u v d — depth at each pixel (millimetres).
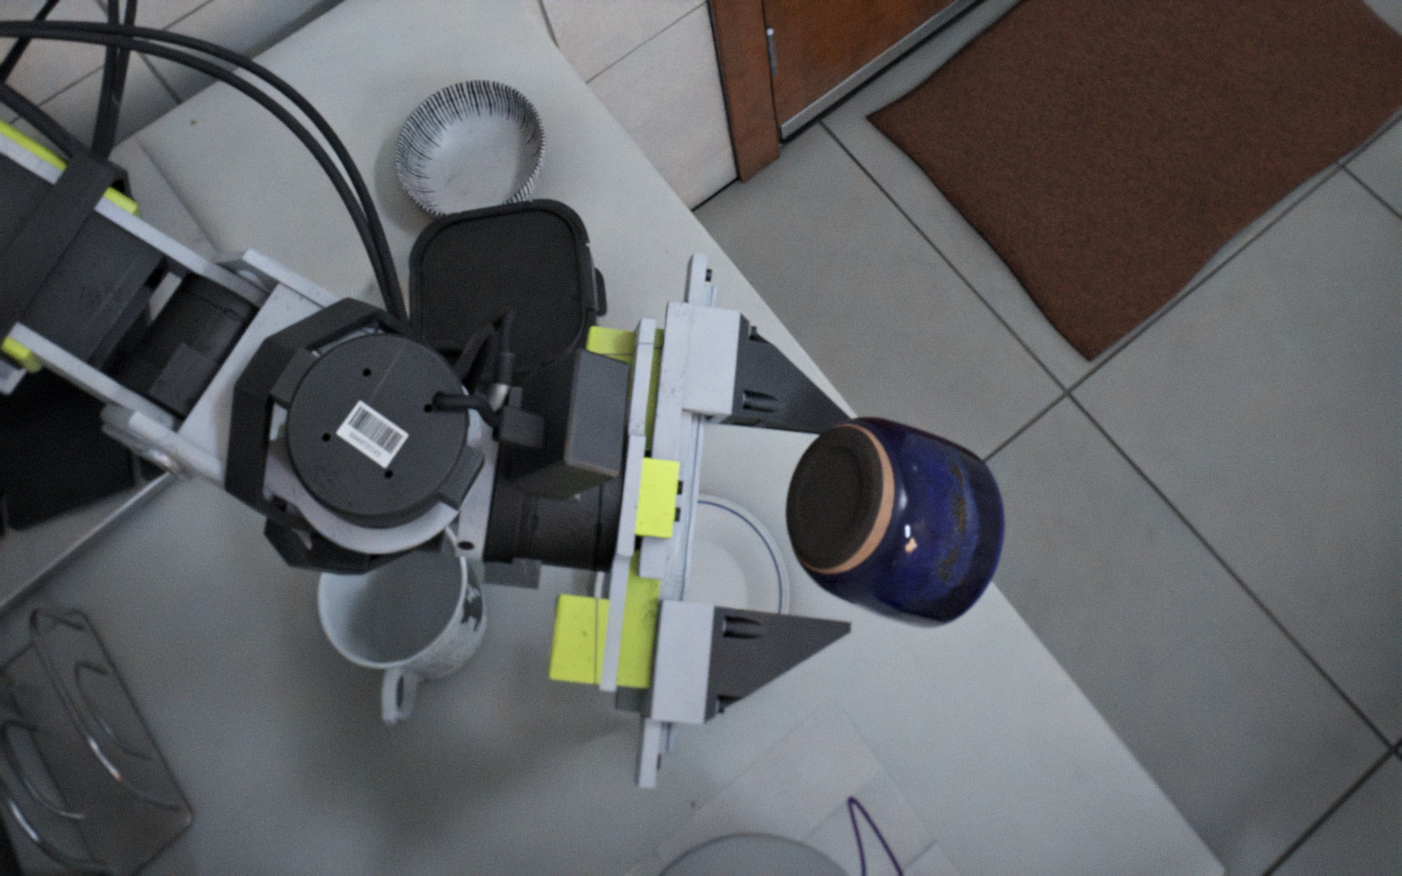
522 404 551
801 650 590
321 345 536
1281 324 1689
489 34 1117
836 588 574
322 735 861
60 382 935
